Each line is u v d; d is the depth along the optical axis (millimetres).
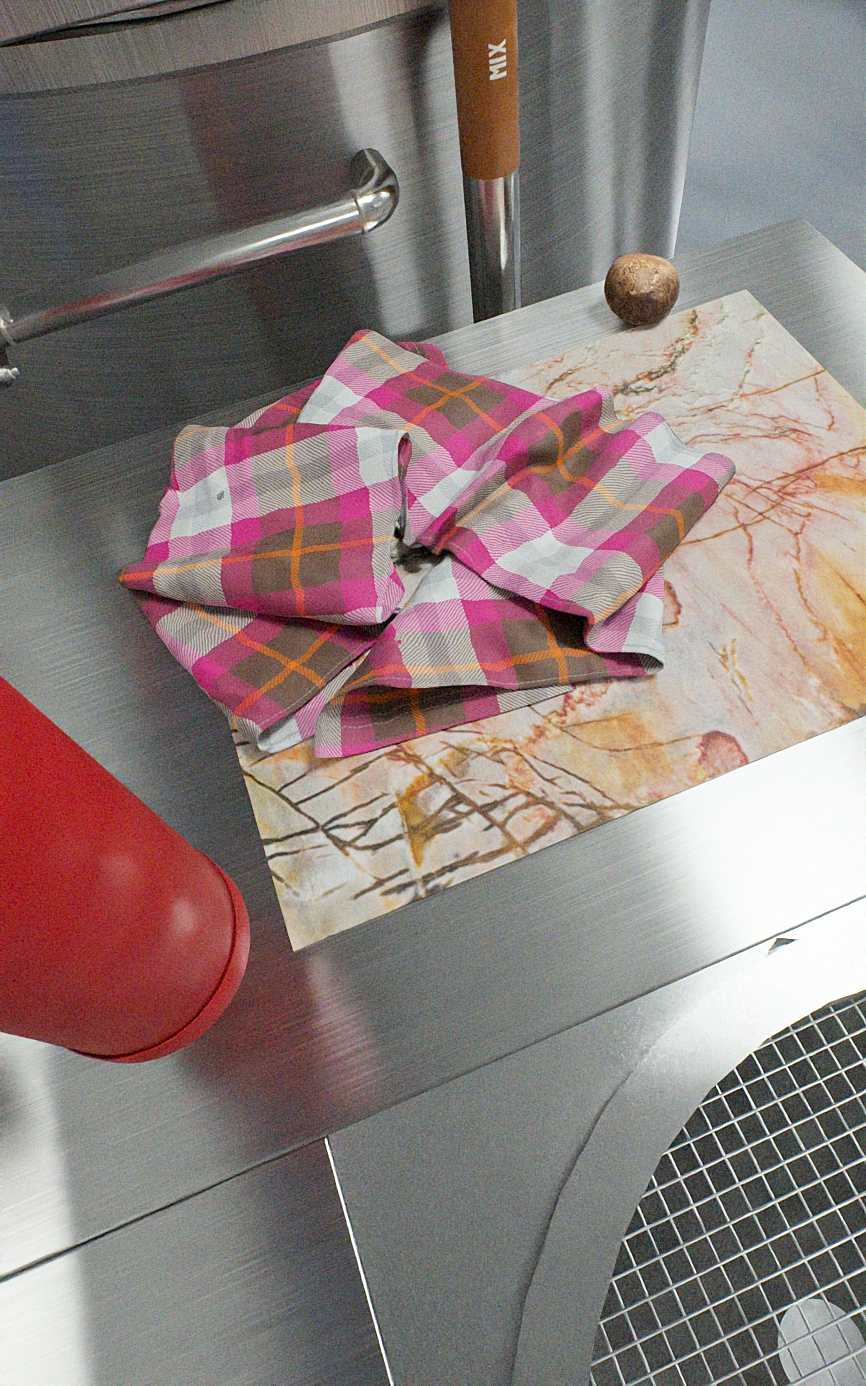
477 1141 325
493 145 511
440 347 568
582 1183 301
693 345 542
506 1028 345
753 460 487
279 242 502
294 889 381
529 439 469
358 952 366
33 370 665
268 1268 311
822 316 548
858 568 442
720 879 368
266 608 443
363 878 381
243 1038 353
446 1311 299
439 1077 338
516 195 547
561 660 419
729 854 373
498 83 483
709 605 439
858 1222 503
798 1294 550
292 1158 328
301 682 426
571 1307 283
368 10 472
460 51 473
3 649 470
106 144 504
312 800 403
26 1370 302
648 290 536
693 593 444
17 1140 341
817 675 412
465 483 492
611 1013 344
